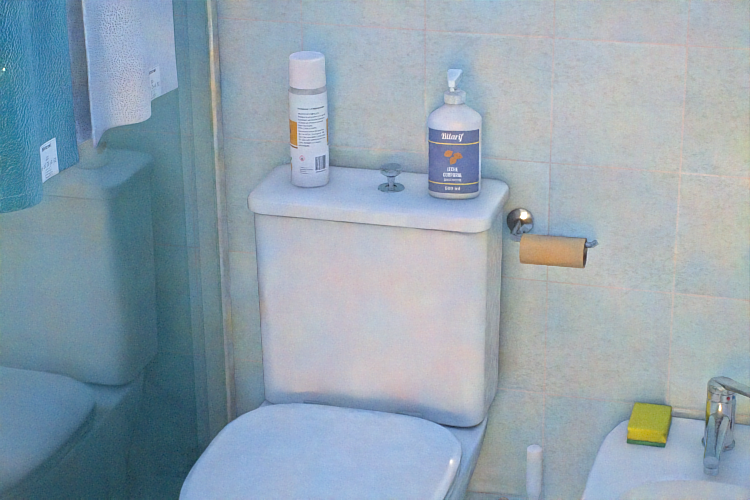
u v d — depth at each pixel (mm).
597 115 2662
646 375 2799
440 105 2725
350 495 2442
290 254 2688
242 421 2662
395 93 2738
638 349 2786
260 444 2586
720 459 2669
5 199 1982
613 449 2703
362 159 2795
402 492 2452
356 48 2729
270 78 2787
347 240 2652
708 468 2586
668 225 2696
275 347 2758
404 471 2506
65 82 2104
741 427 2764
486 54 2674
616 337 2789
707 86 2599
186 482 2503
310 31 2739
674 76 2607
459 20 2666
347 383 2748
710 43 2574
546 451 2900
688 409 2801
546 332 2819
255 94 2805
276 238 2684
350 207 2626
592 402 2843
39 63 2049
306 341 2739
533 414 2881
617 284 2755
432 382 2705
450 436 2610
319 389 2766
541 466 2727
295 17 2737
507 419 2897
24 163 1981
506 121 2705
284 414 2675
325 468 2514
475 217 2580
